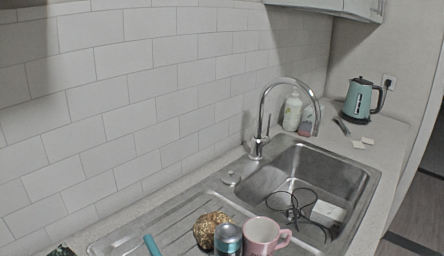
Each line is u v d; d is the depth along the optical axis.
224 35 0.757
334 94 1.581
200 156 0.856
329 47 1.476
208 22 0.691
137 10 0.519
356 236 0.585
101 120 0.543
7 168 0.392
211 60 0.751
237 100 0.915
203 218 0.620
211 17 0.693
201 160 0.867
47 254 0.479
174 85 0.677
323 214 0.815
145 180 0.701
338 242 0.570
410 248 1.459
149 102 0.632
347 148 1.012
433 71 1.097
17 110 0.385
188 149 0.800
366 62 1.368
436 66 1.077
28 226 0.451
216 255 0.507
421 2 1.023
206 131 0.839
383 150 0.999
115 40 0.506
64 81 0.448
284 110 1.236
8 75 0.354
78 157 0.521
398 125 1.256
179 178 0.808
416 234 1.571
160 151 0.713
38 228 0.472
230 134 0.949
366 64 1.372
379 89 1.201
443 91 1.085
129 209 0.664
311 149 1.007
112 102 0.551
